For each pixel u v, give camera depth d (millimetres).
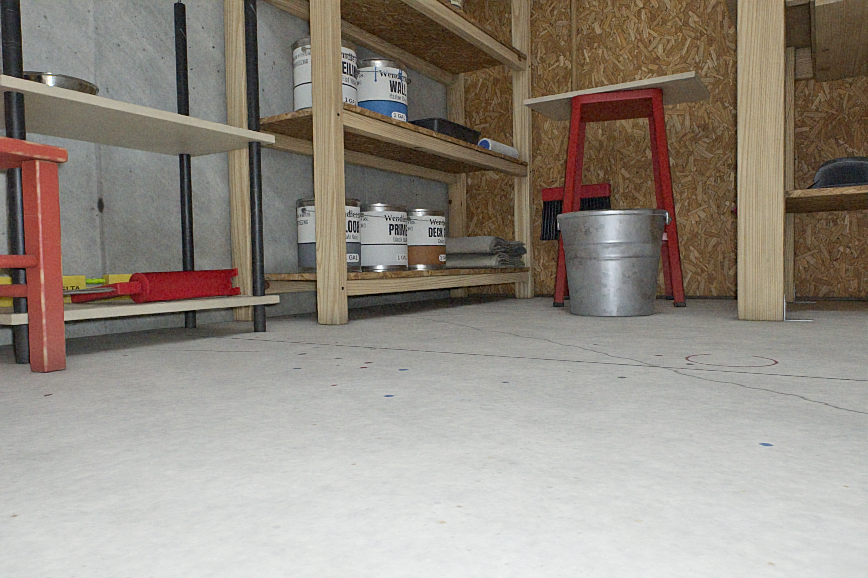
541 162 2420
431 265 1946
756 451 434
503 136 2500
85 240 1296
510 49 2230
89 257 1303
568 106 2050
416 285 1716
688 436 474
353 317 1647
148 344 1132
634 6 2211
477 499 355
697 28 2106
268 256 1727
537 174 2430
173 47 1471
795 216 1978
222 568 279
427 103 2425
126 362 914
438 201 2498
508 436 483
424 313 1738
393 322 1479
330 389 683
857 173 1320
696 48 2110
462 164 2290
